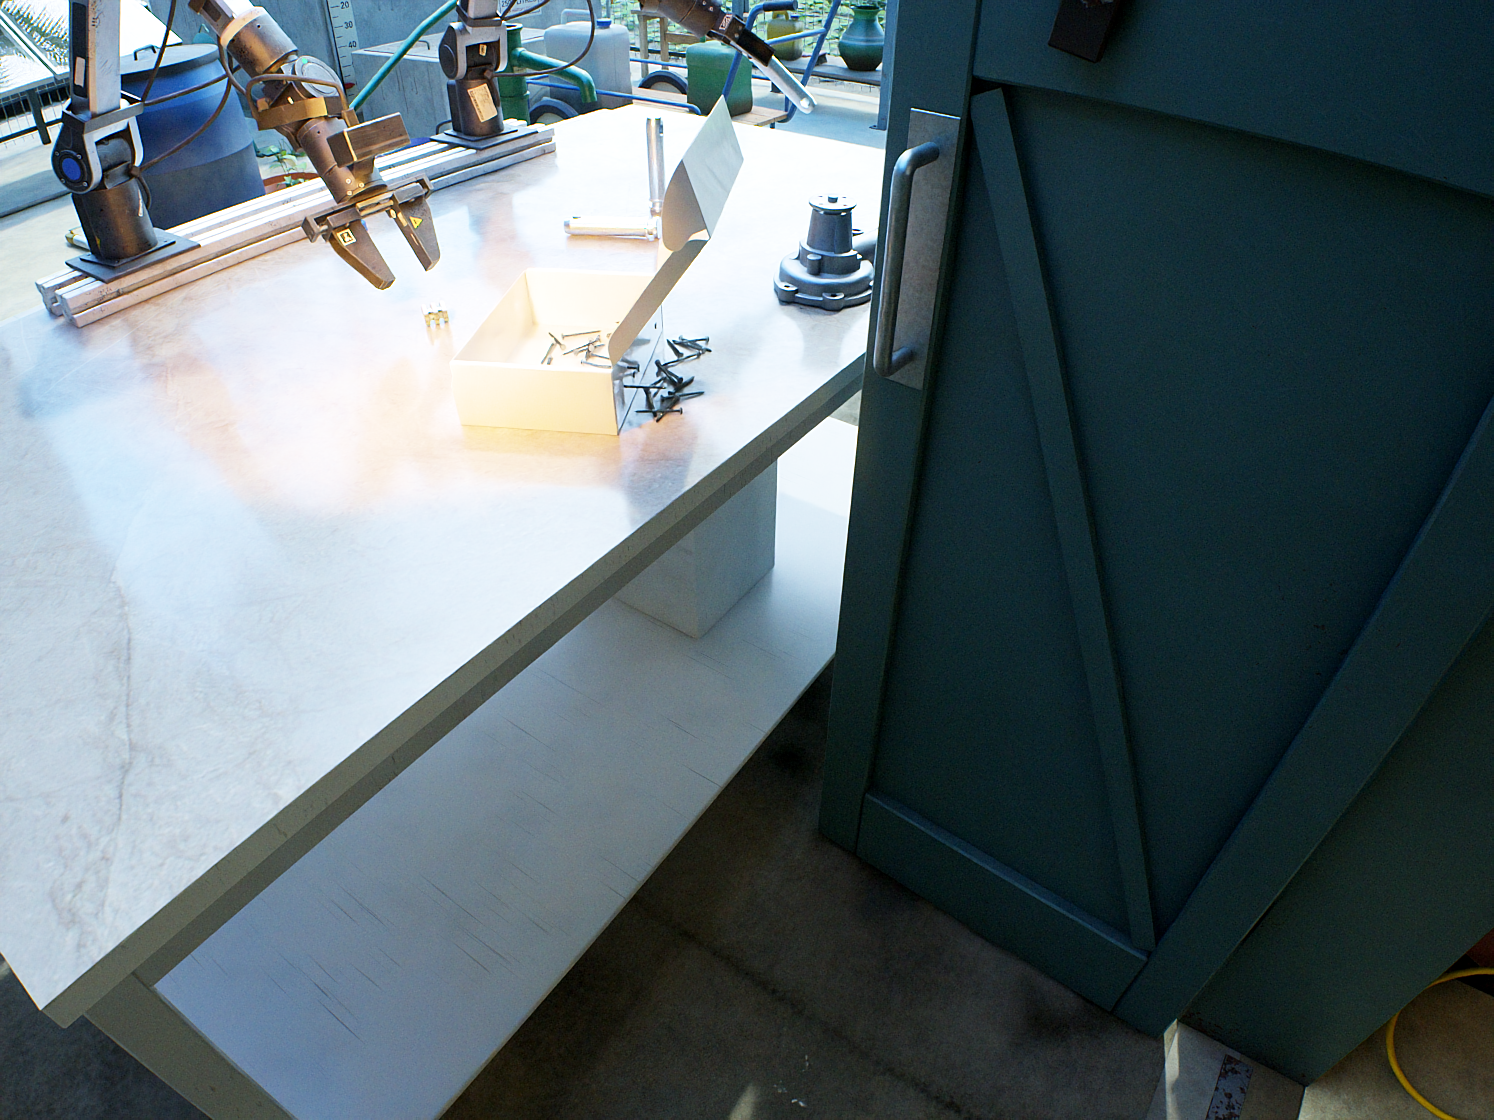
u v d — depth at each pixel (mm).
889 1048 1130
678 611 1365
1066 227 677
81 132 884
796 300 1012
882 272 780
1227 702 812
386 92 4268
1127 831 964
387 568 645
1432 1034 1117
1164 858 966
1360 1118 1038
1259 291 614
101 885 440
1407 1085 1056
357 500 709
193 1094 507
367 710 542
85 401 834
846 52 4630
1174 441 715
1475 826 748
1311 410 634
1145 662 847
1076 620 857
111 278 968
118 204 966
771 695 1294
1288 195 569
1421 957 859
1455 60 454
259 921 1001
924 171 704
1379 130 501
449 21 4815
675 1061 1112
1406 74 475
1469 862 770
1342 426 625
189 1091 503
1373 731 712
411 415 811
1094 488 784
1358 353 593
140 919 427
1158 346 682
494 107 1374
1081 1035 1141
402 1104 855
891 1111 1068
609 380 752
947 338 796
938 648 1014
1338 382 611
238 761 508
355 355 903
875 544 963
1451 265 527
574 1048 1121
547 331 945
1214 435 691
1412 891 825
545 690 1294
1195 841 925
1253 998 1041
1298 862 831
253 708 540
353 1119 840
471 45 1306
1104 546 808
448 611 611
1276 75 521
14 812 470
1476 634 664
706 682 1311
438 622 603
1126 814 951
